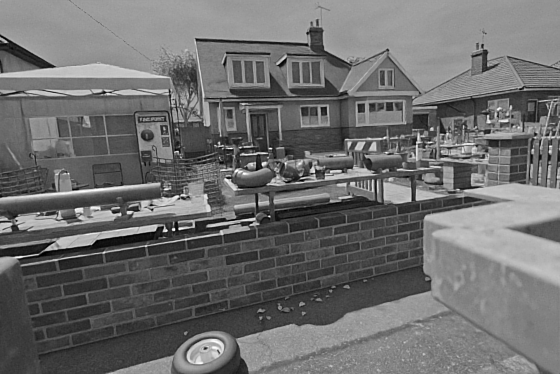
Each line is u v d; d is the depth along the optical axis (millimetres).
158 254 1831
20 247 3614
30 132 5290
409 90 16868
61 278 1676
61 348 1720
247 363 1533
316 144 16999
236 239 1973
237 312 1986
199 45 17782
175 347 1683
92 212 2170
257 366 1509
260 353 1598
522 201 389
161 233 4138
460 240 274
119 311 1797
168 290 1872
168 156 5904
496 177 2762
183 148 13536
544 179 3527
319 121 16930
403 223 2402
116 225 1833
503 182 2706
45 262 1647
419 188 5632
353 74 17770
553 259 225
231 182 2411
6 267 347
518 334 226
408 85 16809
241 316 1939
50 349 1699
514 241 263
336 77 18110
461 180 5399
